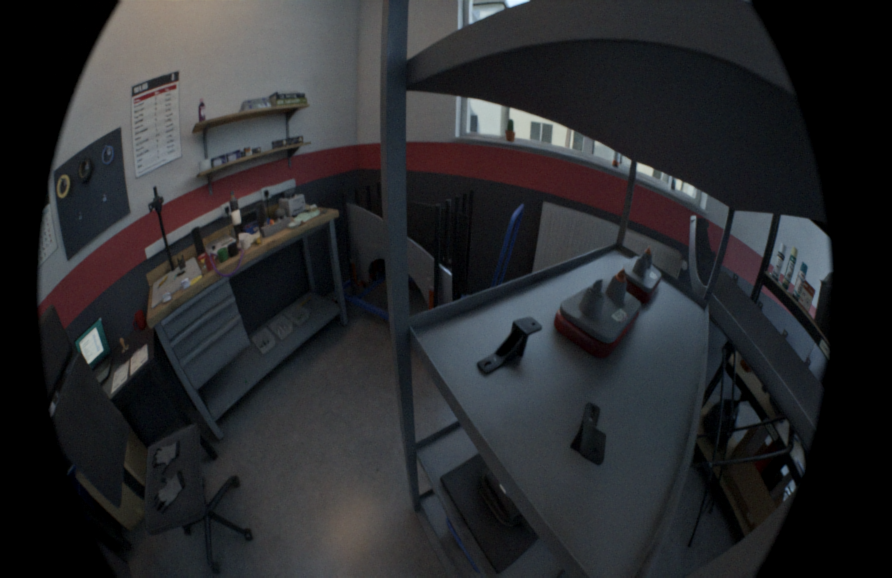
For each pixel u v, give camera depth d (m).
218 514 0.710
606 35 0.072
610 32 0.069
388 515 0.985
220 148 1.136
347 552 0.801
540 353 0.448
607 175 1.382
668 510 0.159
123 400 0.402
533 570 0.389
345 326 2.151
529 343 0.471
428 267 1.651
